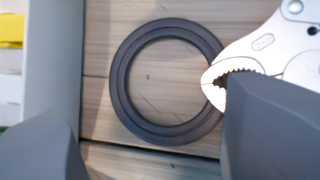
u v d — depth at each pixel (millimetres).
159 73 161
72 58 161
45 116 76
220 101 131
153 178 158
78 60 168
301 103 63
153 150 167
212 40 147
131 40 160
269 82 82
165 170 156
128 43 161
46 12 136
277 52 126
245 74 93
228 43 151
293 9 122
